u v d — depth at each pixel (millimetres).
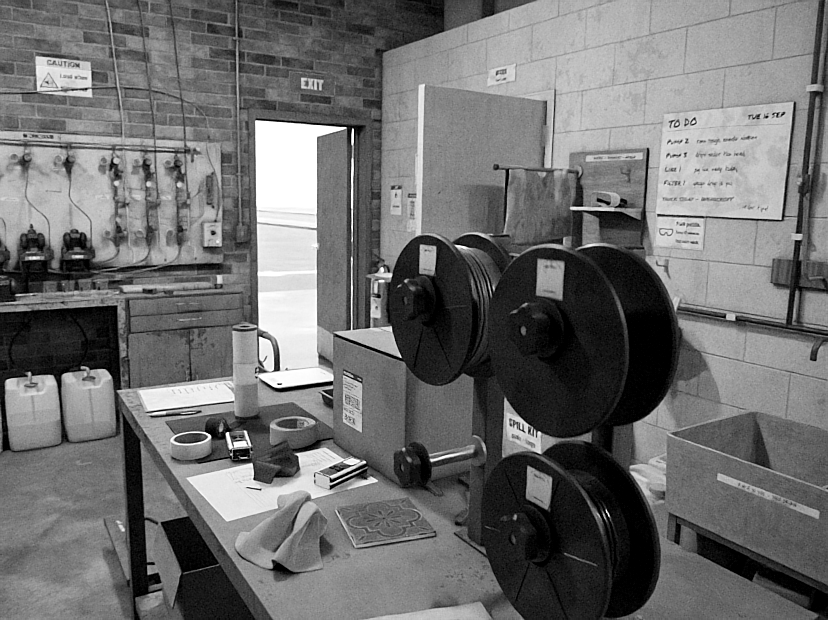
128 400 1980
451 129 3364
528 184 3322
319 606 999
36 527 2959
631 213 3170
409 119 4891
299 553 1138
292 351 6487
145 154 4272
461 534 1215
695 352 3031
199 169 4501
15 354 4114
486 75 4127
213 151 4533
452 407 1457
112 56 4162
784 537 2095
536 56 3751
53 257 4044
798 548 2060
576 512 813
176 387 2110
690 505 2381
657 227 3152
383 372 1446
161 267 4506
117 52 4173
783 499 2084
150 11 4239
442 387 1433
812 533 2018
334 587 1049
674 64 3016
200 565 2190
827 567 1989
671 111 3047
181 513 2840
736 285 2841
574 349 798
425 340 1070
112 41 4121
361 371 1526
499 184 3591
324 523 1179
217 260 4655
